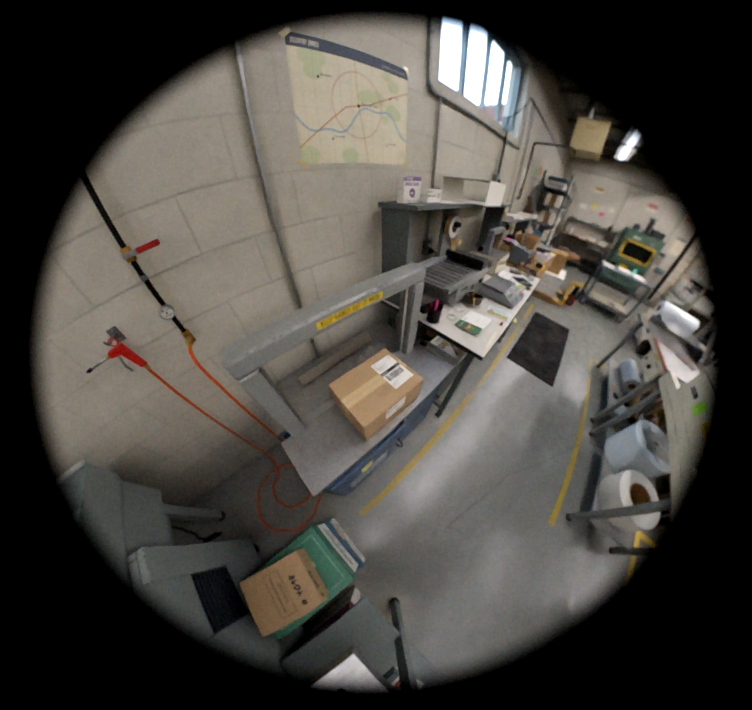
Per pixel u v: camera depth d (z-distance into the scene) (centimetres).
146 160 27.7
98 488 35.9
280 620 39.9
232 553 67.8
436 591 75.0
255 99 34.5
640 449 74.5
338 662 20.6
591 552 70.6
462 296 118.2
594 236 367.0
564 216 363.3
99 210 24.0
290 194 61.2
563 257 243.0
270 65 29.5
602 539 73.6
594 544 73.3
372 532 101.1
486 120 93.9
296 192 62.1
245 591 45.5
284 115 42.3
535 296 298.1
